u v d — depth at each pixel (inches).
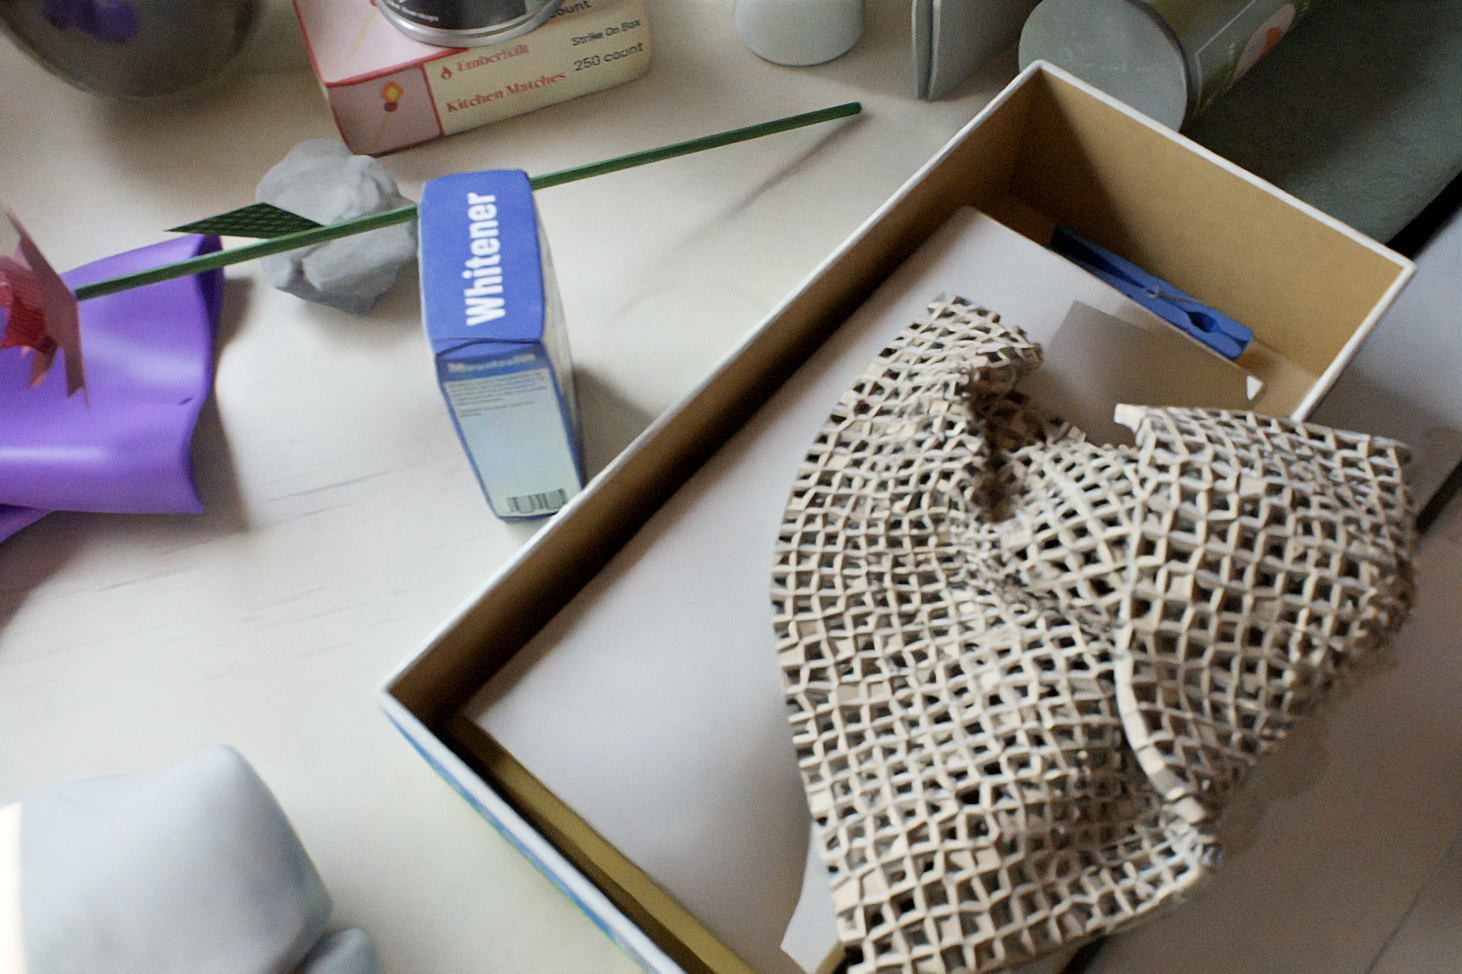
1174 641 10.36
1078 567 10.61
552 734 11.32
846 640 11.53
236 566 14.11
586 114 17.54
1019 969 11.91
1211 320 15.05
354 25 16.46
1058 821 10.11
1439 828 12.48
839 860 10.08
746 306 15.84
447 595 13.91
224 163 17.16
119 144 17.36
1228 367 13.35
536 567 11.84
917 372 12.97
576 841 11.13
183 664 13.54
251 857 10.81
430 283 11.74
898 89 17.71
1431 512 15.25
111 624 13.78
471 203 12.21
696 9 18.58
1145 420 10.98
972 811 10.06
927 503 11.80
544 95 17.36
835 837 10.47
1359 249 13.35
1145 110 15.97
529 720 11.40
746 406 13.69
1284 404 14.88
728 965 10.62
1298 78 17.25
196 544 14.26
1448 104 16.98
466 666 11.94
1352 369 15.27
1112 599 10.46
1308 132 16.76
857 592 11.77
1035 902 10.06
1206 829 10.41
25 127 17.54
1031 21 16.16
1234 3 15.32
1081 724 10.40
